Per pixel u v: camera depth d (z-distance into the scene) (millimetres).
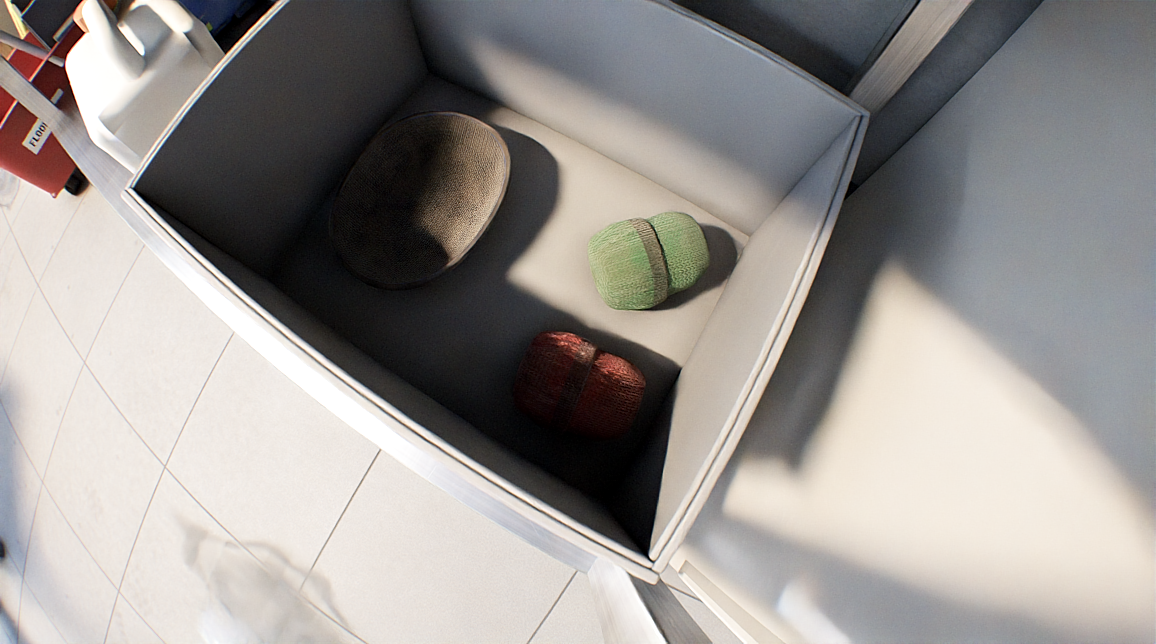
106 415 623
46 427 604
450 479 423
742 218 460
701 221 485
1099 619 73
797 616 260
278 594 576
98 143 261
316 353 228
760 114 329
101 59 265
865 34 436
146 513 588
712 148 395
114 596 538
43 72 486
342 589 587
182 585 563
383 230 462
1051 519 124
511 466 286
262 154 361
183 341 664
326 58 366
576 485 421
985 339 231
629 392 381
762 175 388
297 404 650
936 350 281
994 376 209
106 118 254
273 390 653
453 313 455
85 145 507
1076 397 140
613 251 403
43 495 567
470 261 468
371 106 464
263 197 390
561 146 501
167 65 273
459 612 588
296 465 628
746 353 261
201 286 459
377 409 223
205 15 487
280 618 566
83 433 610
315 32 335
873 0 393
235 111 308
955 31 356
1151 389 96
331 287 458
